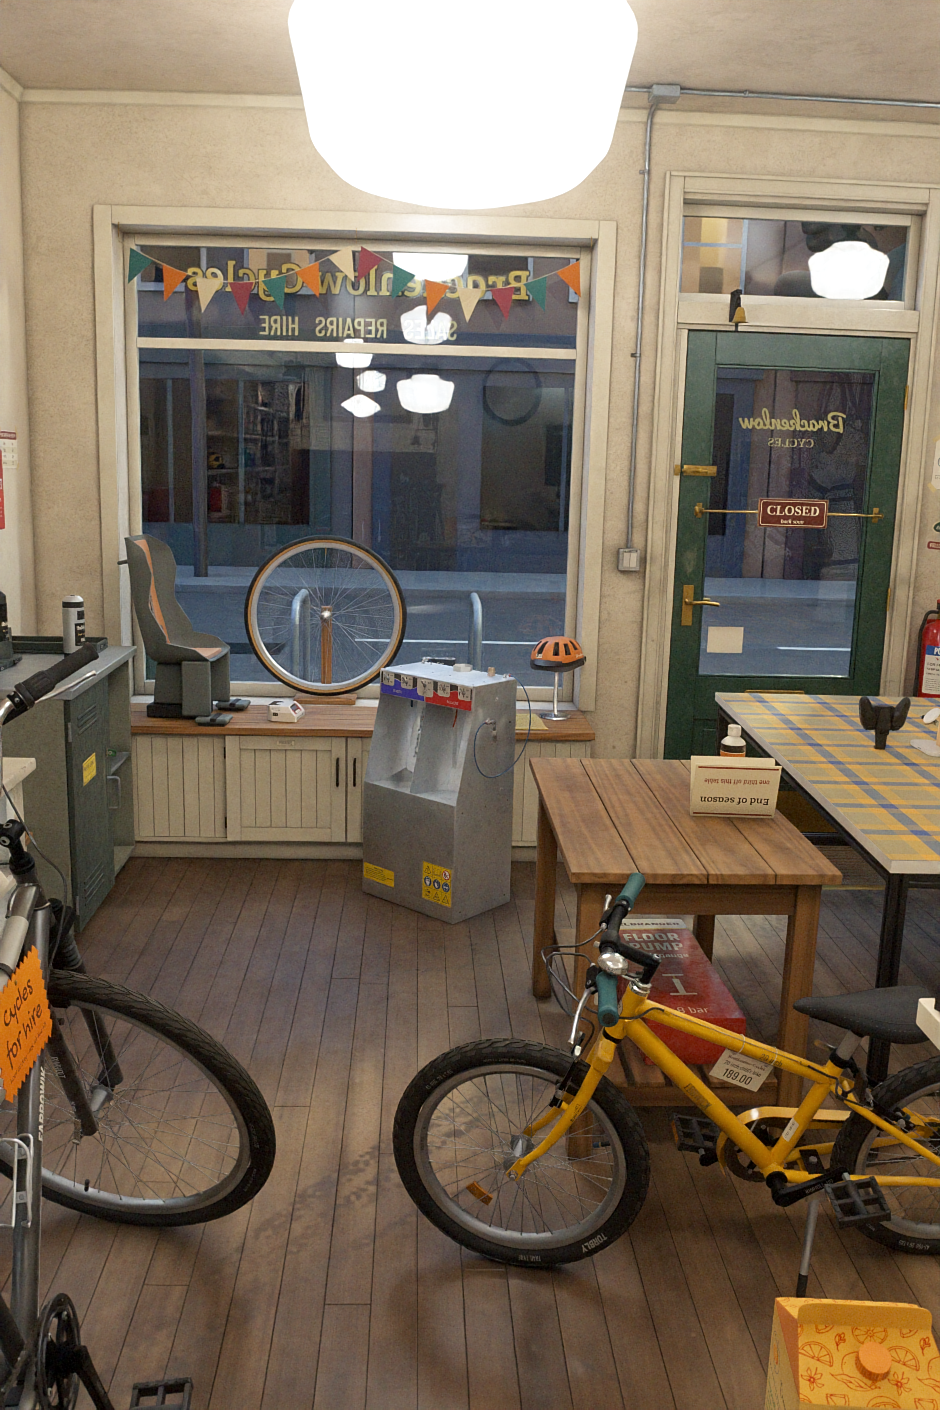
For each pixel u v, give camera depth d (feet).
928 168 15.417
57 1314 5.698
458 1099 9.896
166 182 15.069
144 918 13.536
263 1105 7.218
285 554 16.302
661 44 12.680
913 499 16.215
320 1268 7.763
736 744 10.264
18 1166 5.951
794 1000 8.870
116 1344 7.019
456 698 13.468
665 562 16.294
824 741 12.184
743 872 8.536
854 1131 7.562
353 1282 7.638
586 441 16.224
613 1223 7.569
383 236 15.629
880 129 15.249
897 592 16.447
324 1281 7.639
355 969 12.359
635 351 15.728
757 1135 7.925
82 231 15.142
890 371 15.915
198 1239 8.013
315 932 13.287
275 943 12.958
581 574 16.511
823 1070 7.418
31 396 15.517
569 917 13.922
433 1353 7.036
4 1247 7.852
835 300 16.021
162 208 15.081
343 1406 6.611
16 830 6.323
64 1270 7.652
